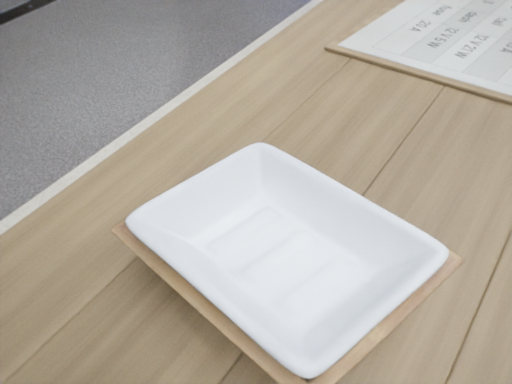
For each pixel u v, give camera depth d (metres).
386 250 0.191
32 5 2.390
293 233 0.213
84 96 1.758
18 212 1.339
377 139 0.291
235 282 0.193
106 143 1.548
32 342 0.203
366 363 0.190
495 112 0.305
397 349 0.193
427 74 0.334
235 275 0.198
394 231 0.185
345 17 0.413
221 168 0.212
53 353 0.199
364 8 0.424
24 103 1.743
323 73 0.348
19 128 1.631
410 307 0.170
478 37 0.368
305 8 2.214
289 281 0.196
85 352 0.199
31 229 0.250
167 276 0.185
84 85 1.814
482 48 0.356
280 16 2.165
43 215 0.257
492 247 0.228
